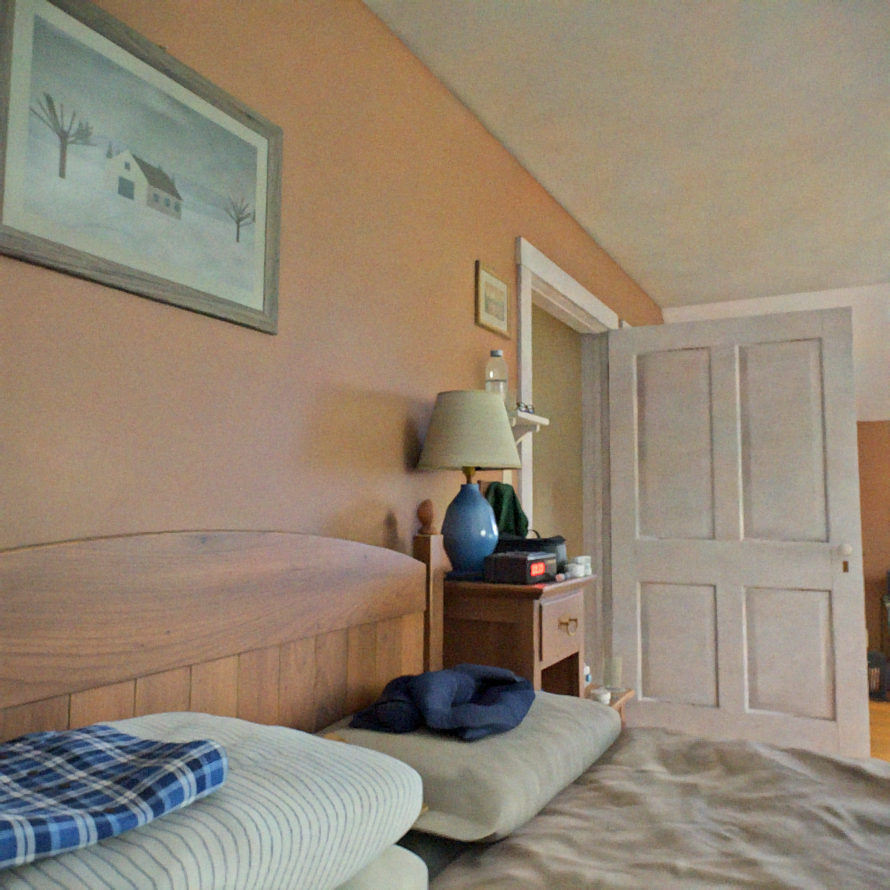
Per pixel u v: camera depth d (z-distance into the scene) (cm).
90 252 119.9
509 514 240.4
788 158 279.7
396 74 207.2
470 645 192.2
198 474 139.3
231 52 150.9
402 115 209.3
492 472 252.9
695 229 351.5
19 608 95.2
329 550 151.7
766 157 279.0
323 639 149.9
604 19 200.6
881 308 445.6
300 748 85.2
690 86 232.3
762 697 332.6
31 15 112.5
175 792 65.1
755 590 338.0
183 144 137.6
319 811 72.1
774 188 306.0
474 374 243.5
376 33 199.0
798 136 263.1
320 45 177.1
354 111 188.6
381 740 126.8
